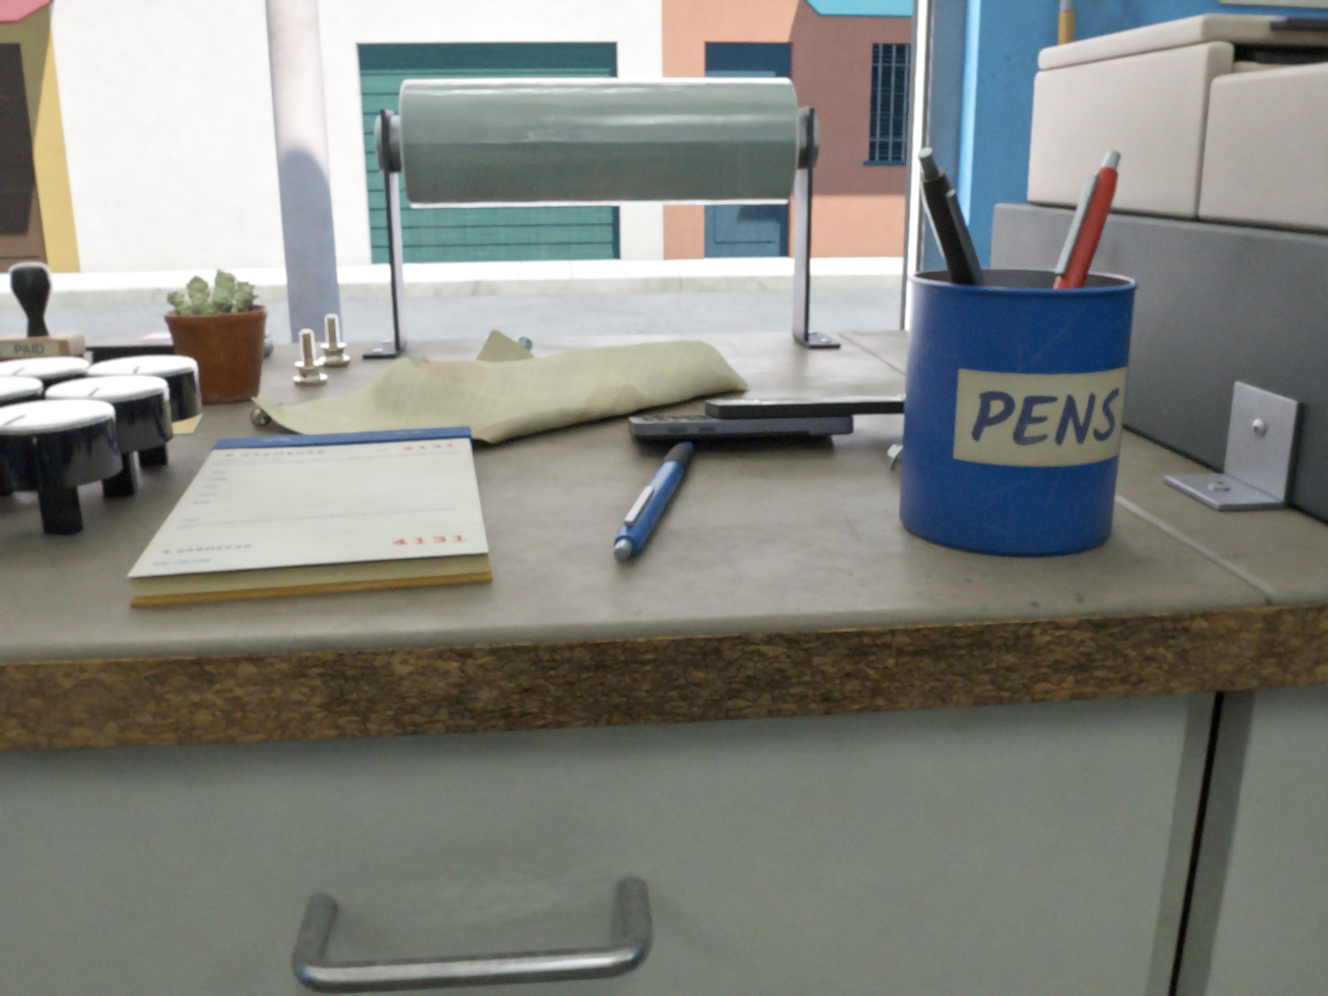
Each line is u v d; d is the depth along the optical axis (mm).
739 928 366
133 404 419
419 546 349
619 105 717
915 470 383
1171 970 412
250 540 355
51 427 369
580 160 719
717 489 445
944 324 360
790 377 673
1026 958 381
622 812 351
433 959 320
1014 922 376
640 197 747
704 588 342
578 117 713
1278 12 1854
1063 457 356
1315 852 381
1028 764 360
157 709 308
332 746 336
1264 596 335
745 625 320
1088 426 356
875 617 323
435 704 315
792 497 434
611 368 578
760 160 730
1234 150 452
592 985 367
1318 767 372
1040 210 623
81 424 375
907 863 366
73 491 393
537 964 320
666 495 415
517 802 346
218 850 341
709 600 333
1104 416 358
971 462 363
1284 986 396
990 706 353
